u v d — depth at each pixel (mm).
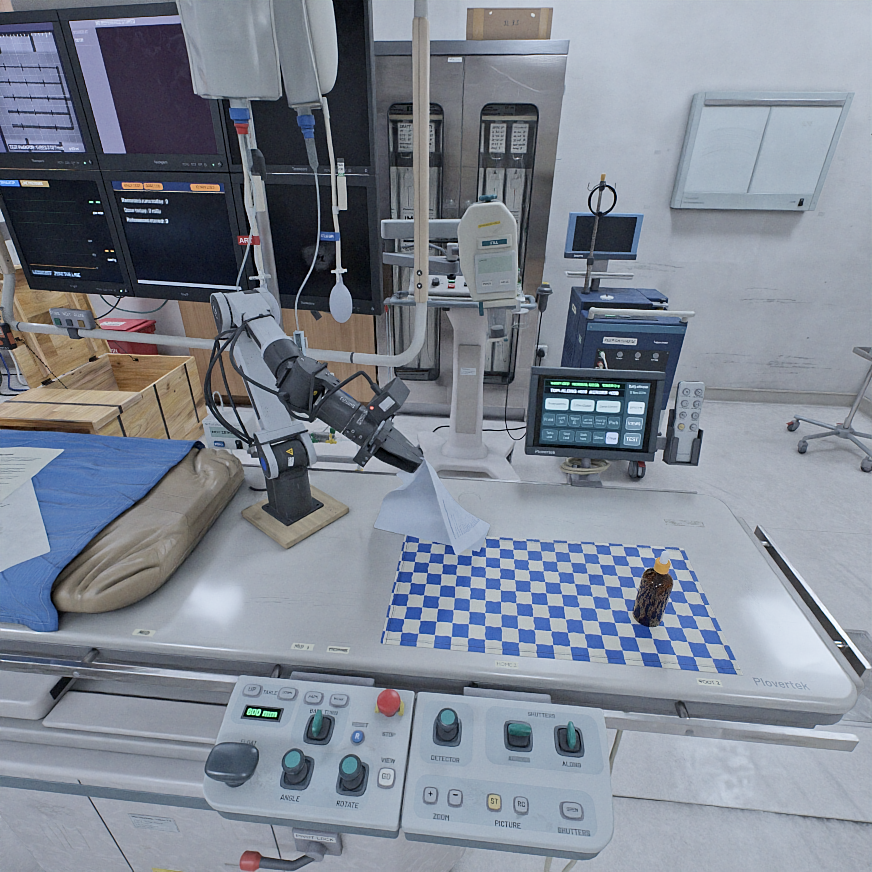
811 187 2778
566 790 568
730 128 2684
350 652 725
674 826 1226
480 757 596
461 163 2508
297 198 1391
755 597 829
